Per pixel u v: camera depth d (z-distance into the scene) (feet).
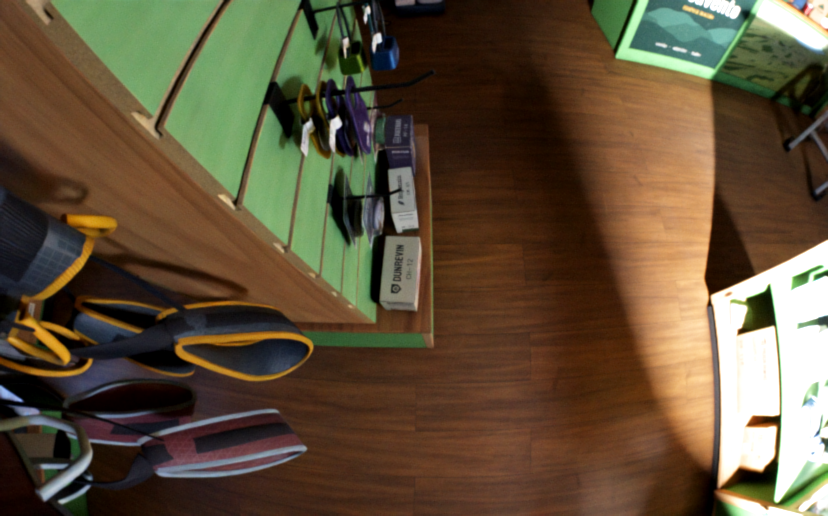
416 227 2.809
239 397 4.457
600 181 4.865
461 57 6.004
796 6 2.464
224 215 0.883
